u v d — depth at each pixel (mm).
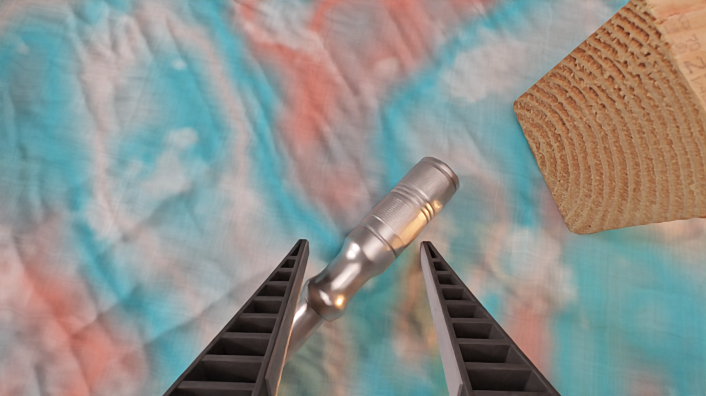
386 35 218
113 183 186
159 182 188
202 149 194
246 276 181
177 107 198
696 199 128
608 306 190
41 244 177
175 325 173
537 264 193
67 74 198
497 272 190
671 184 134
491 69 217
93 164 188
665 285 195
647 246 199
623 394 181
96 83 198
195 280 179
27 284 173
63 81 197
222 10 214
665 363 186
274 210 189
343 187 195
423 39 219
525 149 207
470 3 227
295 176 194
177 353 171
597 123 157
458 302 132
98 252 178
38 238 178
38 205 181
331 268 164
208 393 101
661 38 122
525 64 220
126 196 185
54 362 166
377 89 209
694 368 186
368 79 210
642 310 191
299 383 171
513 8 229
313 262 185
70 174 186
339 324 179
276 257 184
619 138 149
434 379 176
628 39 133
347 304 165
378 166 199
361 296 182
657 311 191
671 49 120
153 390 166
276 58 209
